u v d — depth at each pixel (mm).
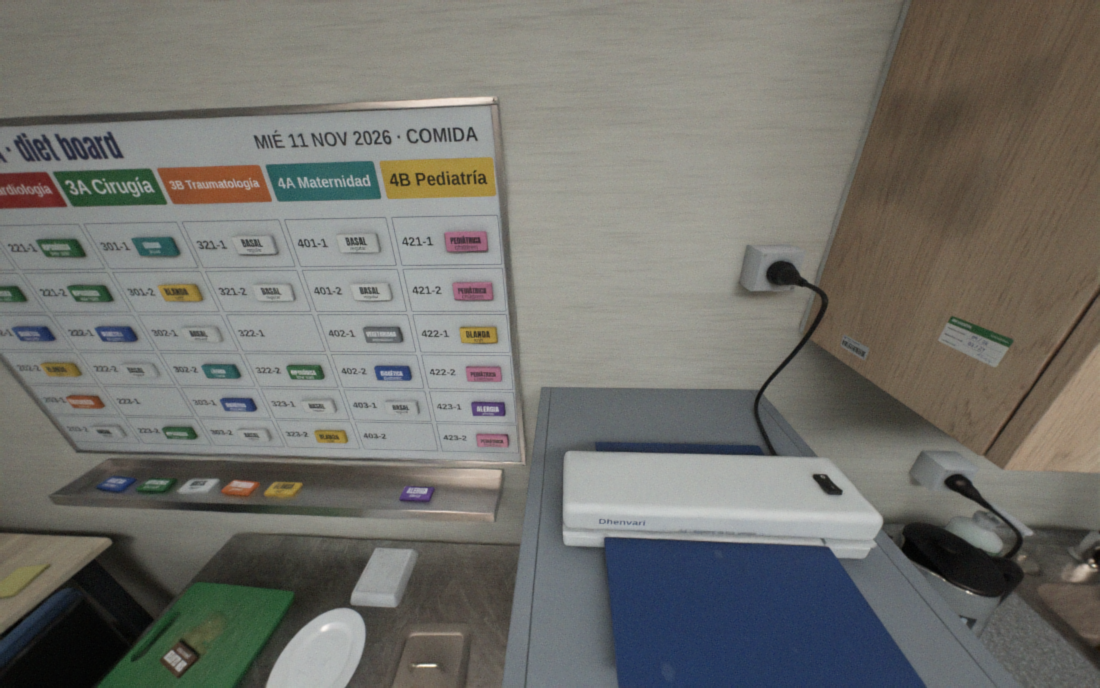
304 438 826
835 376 682
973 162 364
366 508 753
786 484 391
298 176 565
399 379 718
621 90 500
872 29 454
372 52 499
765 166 531
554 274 626
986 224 353
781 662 284
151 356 747
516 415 755
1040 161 312
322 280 644
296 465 878
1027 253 321
